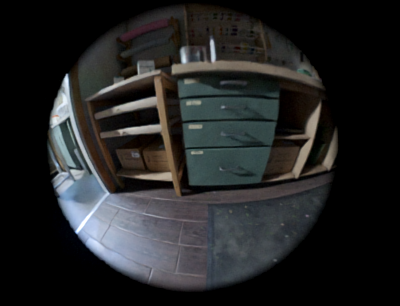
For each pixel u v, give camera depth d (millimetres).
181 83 457
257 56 743
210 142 578
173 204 715
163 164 781
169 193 822
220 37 716
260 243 368
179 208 679
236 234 456
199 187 822
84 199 664
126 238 438
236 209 617
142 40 779
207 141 578
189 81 449
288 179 707
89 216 514
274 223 449
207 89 459
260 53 642
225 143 571
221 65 359
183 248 416
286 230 376
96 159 656
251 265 273
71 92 390
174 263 336
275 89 404
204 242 443
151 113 1179
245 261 302
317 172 602
